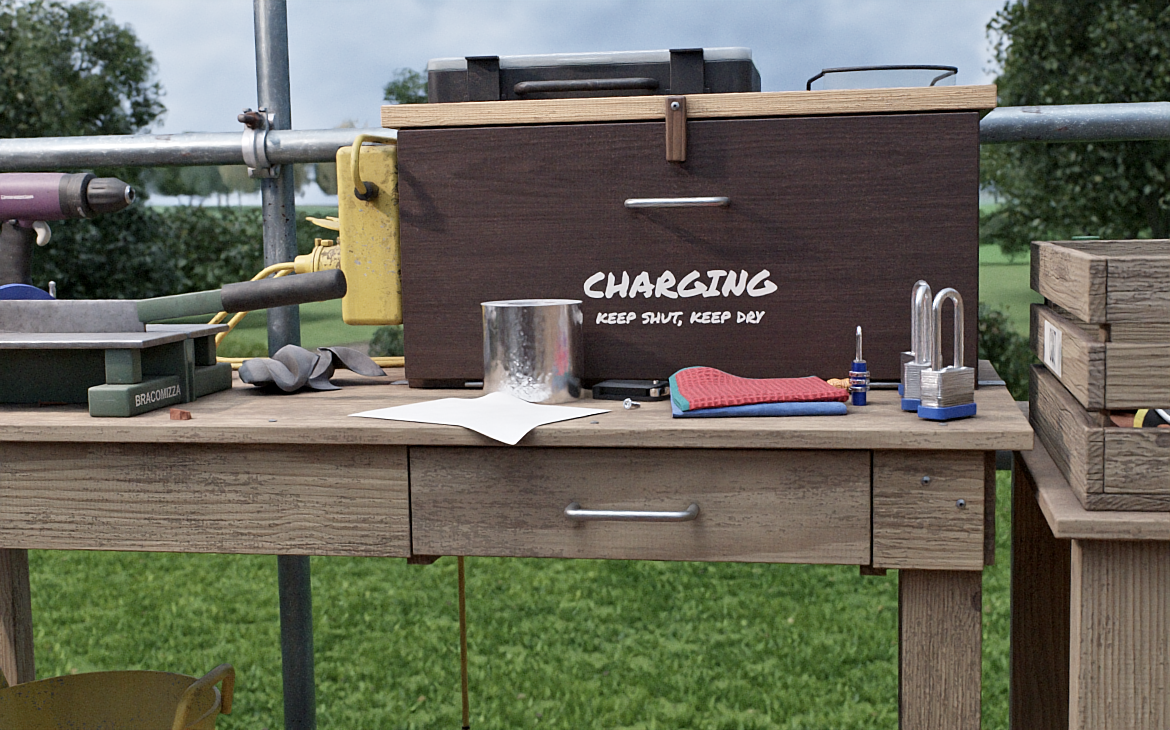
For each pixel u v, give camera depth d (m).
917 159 1.586
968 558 1.362
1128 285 1.202
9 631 2.115
